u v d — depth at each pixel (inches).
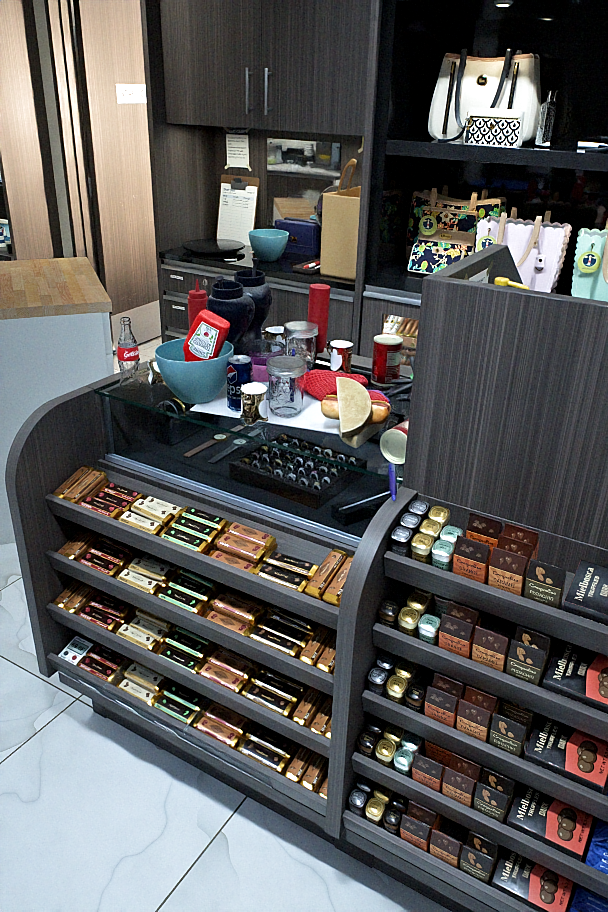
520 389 47.46
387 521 51.16
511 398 48.02
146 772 76.83
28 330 100.67
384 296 117.26
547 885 52.90
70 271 117.87
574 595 45.86
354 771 59.13
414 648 52.02
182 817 72.26
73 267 120.37
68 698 85.67
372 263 116.92
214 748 65.22
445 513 51.85
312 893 65.82
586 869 49.44
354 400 60.63
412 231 120.73
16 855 68.30
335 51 109.92
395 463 58.25
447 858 55.13
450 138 108.71
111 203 176.62
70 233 172.57
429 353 49.82
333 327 124.50
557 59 107.09
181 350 70.33
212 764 68.10
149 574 67.11
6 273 115.60
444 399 50.56
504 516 51.62
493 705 50.72
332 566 57.22
